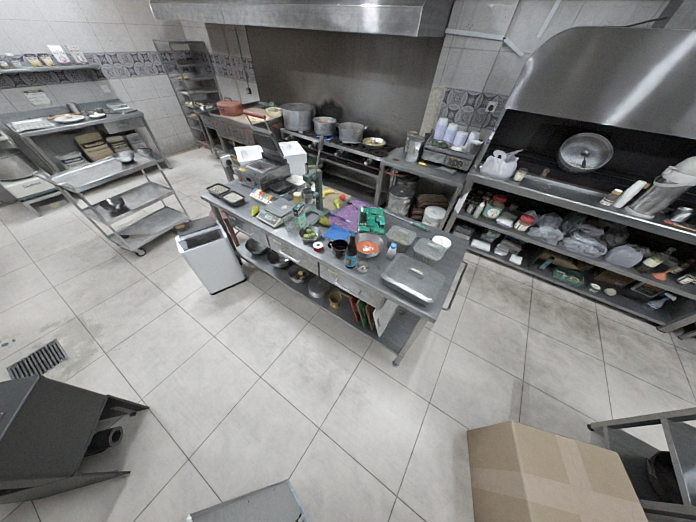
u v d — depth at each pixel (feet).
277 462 4.596
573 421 5.299
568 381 5.918
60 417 3.391
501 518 3.528
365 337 6.536
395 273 4.128
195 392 5.399
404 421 5.166
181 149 15.148
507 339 6.671
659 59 4.568
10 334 6.182
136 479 4.346
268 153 6.669
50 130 9.151
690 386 5.954
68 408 3.516
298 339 6.413
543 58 5.373
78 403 3.671
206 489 4.291
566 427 5.212
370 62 8.606
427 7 5.450
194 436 4.829
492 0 6.076
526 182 6.921
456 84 7.523
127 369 5.690
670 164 6.124
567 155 6.726
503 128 7.588
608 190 6.443
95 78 10.896
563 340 6.721
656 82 4.741
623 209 6.025
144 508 4.094
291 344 6.305
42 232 9.074
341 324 6.791
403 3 5.444
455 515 4.188
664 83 4.697
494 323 7.026
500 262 8.938
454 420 5.218
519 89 5.897
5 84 9.100
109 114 10.743
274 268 7.279
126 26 10.984
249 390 5.475
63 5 9.390
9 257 8.093
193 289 7.455
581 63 5.119
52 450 3.230
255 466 4.541
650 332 7.027
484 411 5.368
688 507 3.251
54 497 4.143
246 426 4.985
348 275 4.413
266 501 2.634
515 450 3.568
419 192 10.579
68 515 4.001
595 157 6.526
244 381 5.607
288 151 9.647
